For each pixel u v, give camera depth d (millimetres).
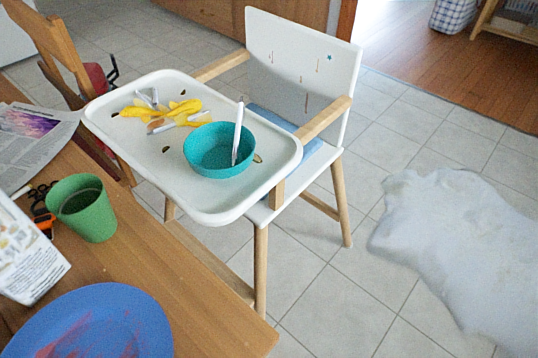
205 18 2462
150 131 637
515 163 1665
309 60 766
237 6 2171
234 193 537
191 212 494
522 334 1083
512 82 2179
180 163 580
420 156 1688
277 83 885
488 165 1652
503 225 1374
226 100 688
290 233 1368
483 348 1079
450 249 1292
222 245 1325
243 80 2139
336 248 1324
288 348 1072
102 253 472
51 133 639
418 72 2243
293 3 1878
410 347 1078
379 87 2110
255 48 864
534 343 1060
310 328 1115
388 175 1596
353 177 1583
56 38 644
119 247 479
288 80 850
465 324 1120
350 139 1767
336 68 728
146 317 396
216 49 2415
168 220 1056
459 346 1082
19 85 2070
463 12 2462
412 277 1244
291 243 1336
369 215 1435
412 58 2372
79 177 458
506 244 1313
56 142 619
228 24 2330
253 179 558
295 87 848
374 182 1564
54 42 654
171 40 2503
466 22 2618
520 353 1053
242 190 541
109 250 475
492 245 1304
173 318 413
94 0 3022
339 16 2173
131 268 457
